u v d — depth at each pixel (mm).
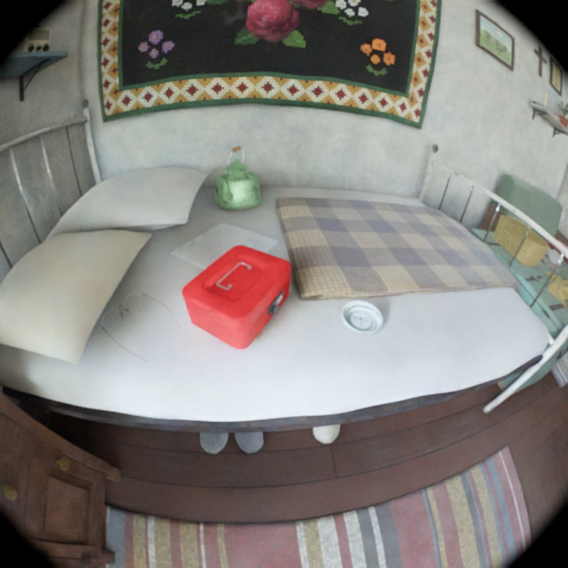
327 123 1100
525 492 467
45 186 722
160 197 724
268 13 689
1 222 500
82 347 362
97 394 388
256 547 496
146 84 850
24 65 277
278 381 427
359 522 556
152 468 660
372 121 1094
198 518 555
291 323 524
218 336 468
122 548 401
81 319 388
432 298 608
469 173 1281
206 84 902
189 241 762
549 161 1125
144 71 803
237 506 604
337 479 684
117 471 601
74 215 665
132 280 603
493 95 894
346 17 703
